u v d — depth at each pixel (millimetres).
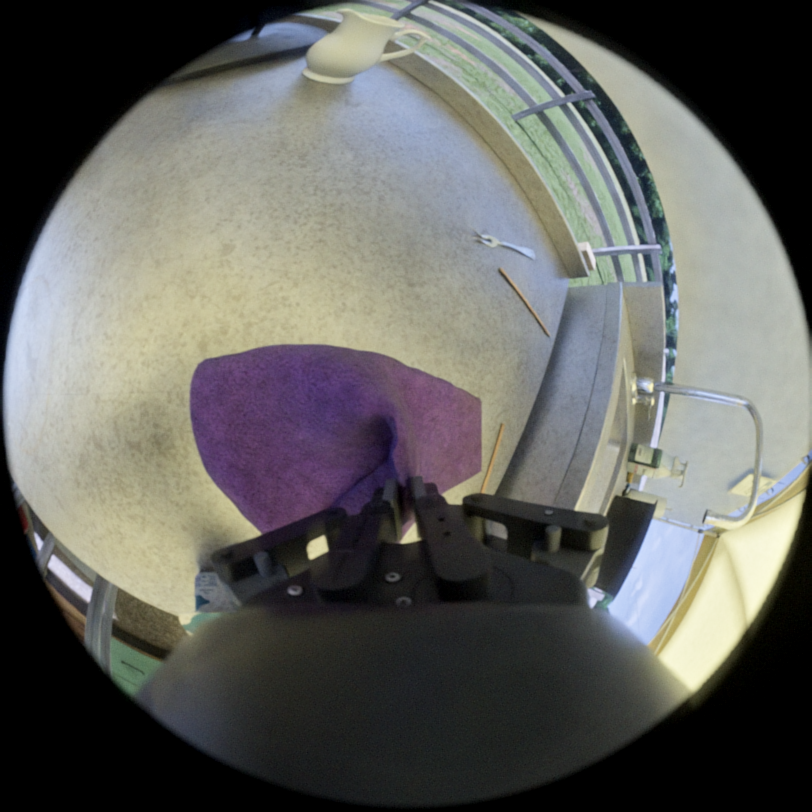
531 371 303
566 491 249
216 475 113
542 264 301
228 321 116
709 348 263
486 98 1186
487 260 230
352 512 157
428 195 178
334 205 137
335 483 166
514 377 280
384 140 141
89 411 61
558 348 357
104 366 68
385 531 79
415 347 194
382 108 127
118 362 75
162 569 91
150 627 384
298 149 107
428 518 74
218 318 112
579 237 2418
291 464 147
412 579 52
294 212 123
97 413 66
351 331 162
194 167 68
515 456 327
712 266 148
